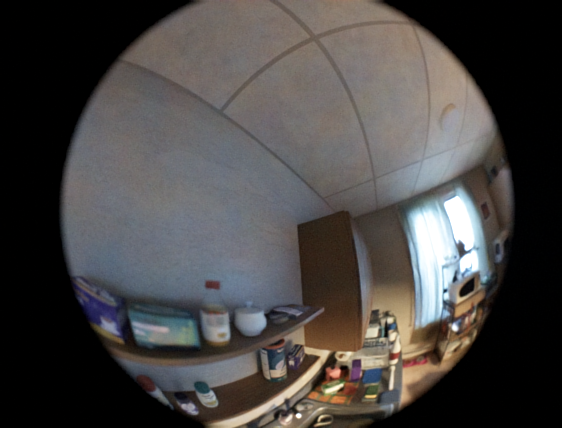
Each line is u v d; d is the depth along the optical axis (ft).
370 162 2.956
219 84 1.243
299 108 1.827
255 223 1.797
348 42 0.637
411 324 2.563
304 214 3.118
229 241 1.381
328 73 1.211
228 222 1.448
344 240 1.983
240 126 2.044
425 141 1.910
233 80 1.243
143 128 0.661
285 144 2.548
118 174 0.459
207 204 1.283
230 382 0.486
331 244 2.100
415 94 1.004
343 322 1.465
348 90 1.423
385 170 3.206
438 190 3.500
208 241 1.174
